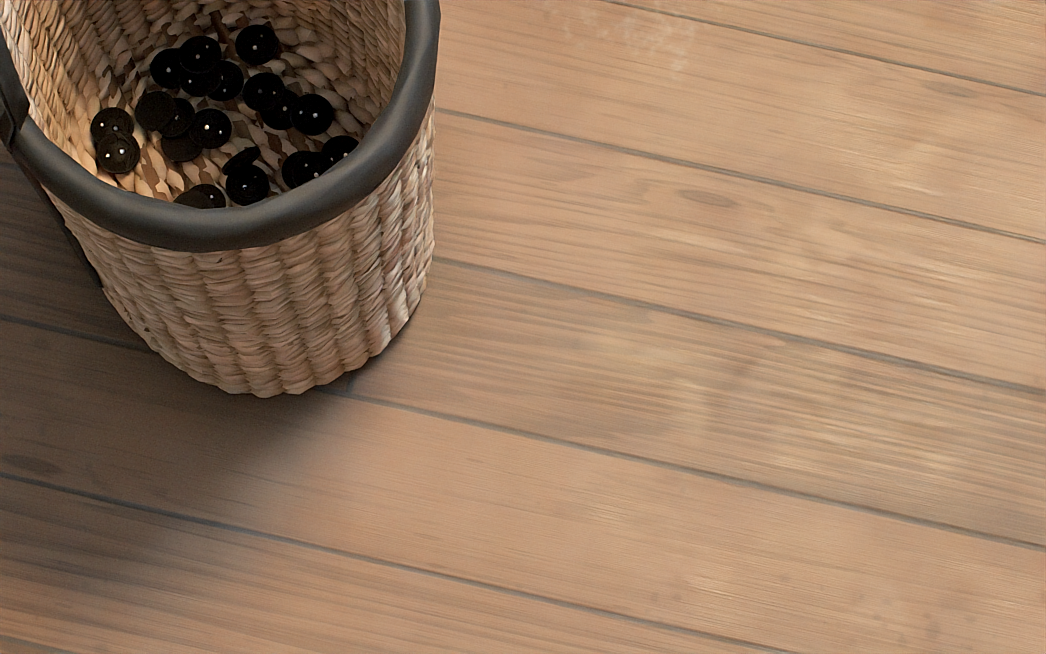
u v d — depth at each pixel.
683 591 1.662
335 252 1.461
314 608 1.659
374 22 1.620
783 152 1.741
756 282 1.717
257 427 1.690
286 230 1.380
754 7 1.769
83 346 1.705
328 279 1.502
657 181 1.736
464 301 1.713
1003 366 1.702
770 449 1.687
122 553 1.668
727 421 1.692
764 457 1.685
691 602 1.660
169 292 1.490
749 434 1.689
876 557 1.668
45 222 1.728
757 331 1.708
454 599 1.660
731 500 1.678
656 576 1.664
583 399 1.696
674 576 1.664
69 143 1.722
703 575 1.665
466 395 1.696
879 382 1.699
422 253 1.652
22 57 1.602
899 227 1.727
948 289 1.716
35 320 1.710
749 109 1.749
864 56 1.760
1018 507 1.677
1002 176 1.737
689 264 1.720
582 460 1.685
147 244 1.392
